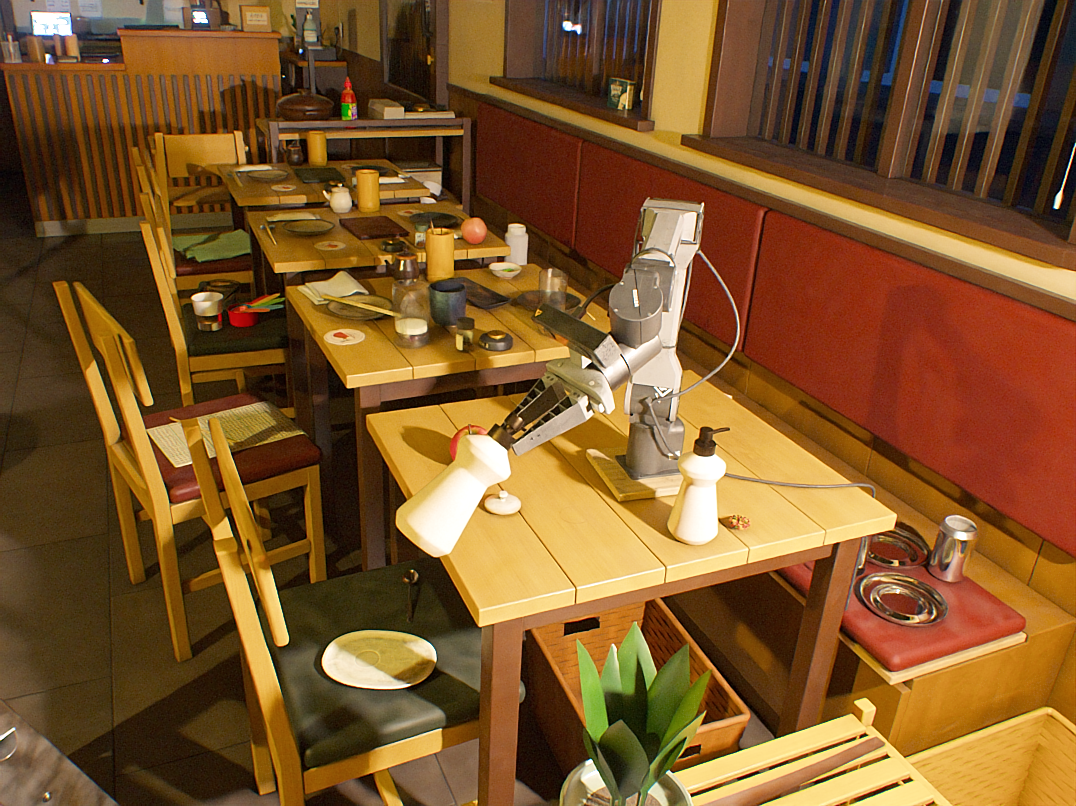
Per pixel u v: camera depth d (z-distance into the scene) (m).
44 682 1.965
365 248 2.617
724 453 1.561
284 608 1.533
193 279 3.270
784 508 1.404
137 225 5.242
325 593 1.574
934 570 1.691
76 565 2.347
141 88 4.948
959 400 1.783
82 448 2.906
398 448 1.530
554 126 3.323
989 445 1.732
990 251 1.729
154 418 2.148
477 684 1.388
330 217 2.926
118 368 1.702
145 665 2.025
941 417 1.830
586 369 1.004
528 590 1.190
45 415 3.104
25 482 2.705
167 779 1.745
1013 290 1.661
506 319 2.125
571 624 2.213
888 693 1.556
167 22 6.435
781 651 1.826
